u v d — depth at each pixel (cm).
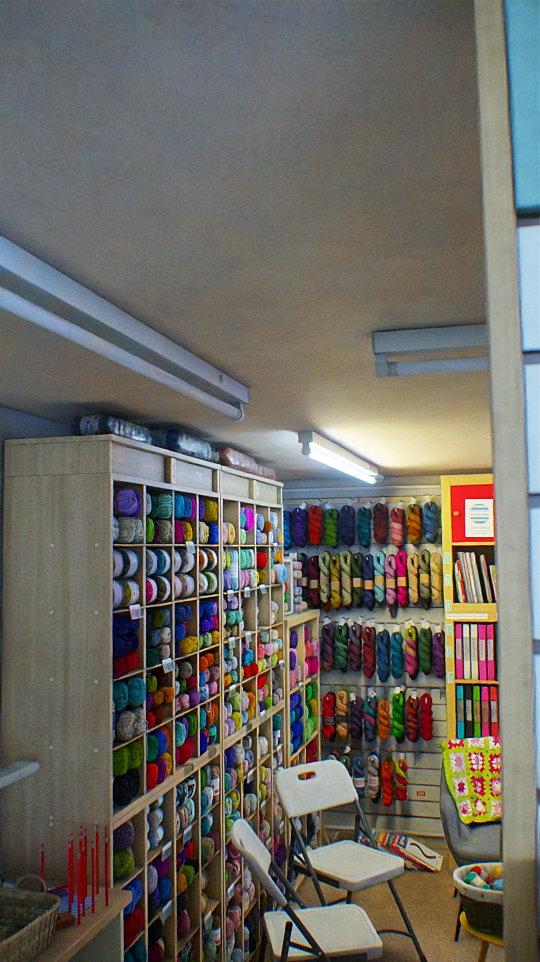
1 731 249.3
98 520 246.0
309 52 74.4
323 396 246.6
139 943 252.9
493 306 50.3
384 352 172.2
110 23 69.7
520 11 51.1
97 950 228.7
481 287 143.7
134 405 258.4
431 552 515.5
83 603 245.1
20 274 121.4
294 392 239.8
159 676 281.9
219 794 329.8
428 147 92.7
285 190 103.9
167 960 276.7
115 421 259.1
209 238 120.0
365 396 247.2
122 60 75.2
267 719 405.2
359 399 252.1
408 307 155.6
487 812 415.2
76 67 76.2
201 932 303.6
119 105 83.1
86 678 242.9
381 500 512.5
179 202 107.2
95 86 79.5
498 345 50.0
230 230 117.0
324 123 87.3
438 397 249.8
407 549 519.7
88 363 199.5
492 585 504.6
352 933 297.7
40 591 249.4
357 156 94.9
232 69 77.0
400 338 171.1
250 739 375.7
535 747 48.2
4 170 97.0
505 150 50.9
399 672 499.5
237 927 339.2
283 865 421.7
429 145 92.3
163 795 284.8
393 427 311.5
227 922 331.6
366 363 202.9
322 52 74.4
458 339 167.8
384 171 98.8
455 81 79.2
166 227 115.6
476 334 166.9
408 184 102.4
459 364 168.8
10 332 170.1
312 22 70.0
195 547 315.0
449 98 82.3
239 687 359.6
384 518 509.7
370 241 121.7
